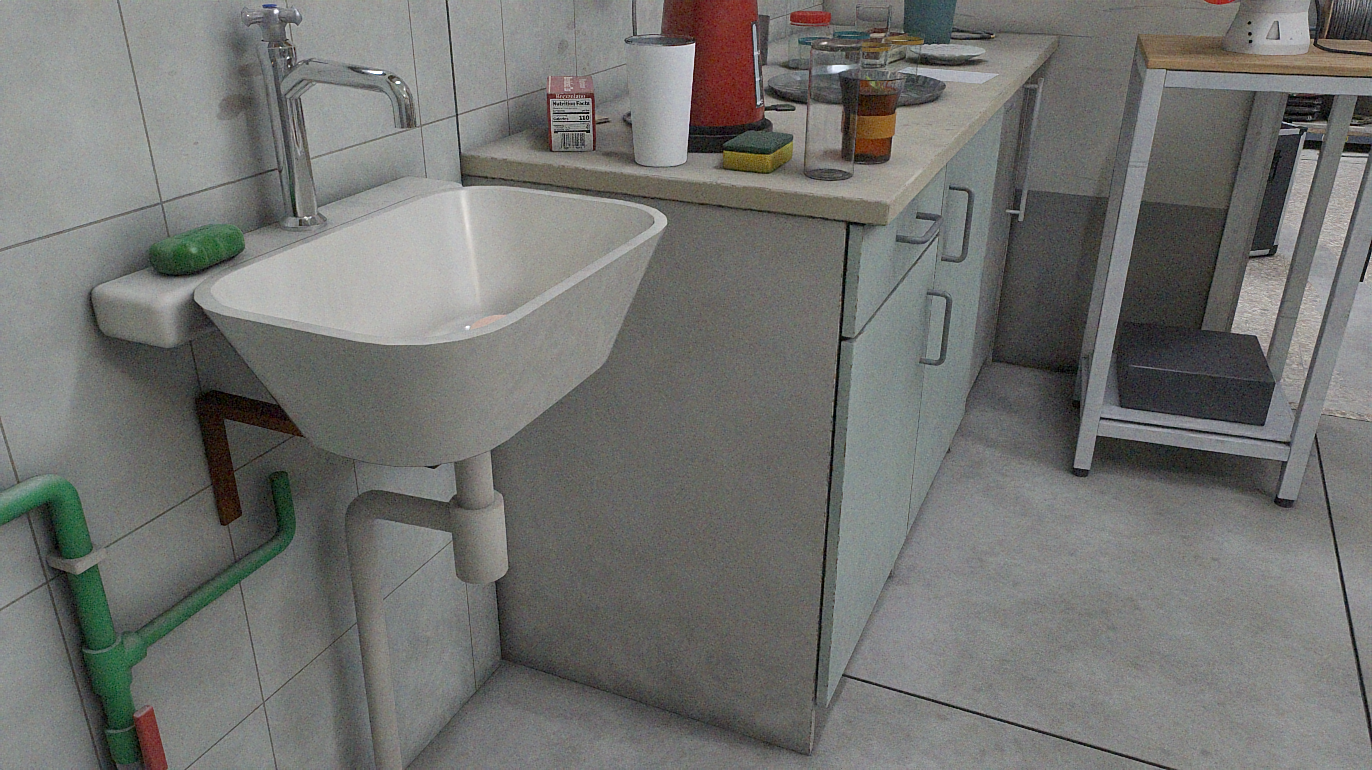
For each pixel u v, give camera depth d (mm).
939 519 2209
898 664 1798
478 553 1183
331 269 1103
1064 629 1886
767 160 1336
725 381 1416
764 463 1440
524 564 1699
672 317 1411
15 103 880
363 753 1480
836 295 1304
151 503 1074
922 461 1989
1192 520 2211
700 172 1350
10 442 927
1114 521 2206
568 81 1497
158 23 987
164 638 1120
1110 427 2305
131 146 983
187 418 1096
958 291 2026
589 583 1657
